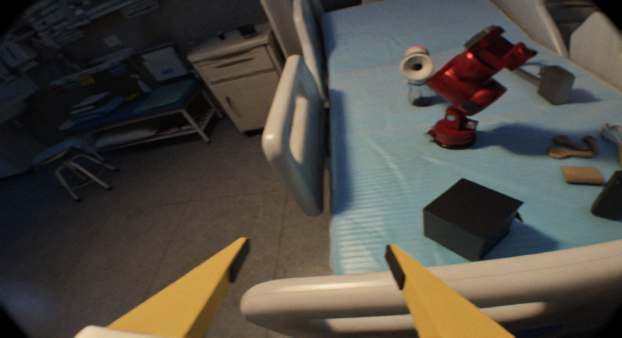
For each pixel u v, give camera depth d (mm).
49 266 1600
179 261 1406
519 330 340
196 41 2059
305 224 1401
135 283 1356
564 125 681
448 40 1228
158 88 2304
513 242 491
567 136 636
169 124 2306
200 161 2099
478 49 480
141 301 1264
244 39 1686
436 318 92
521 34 1144
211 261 127
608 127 635
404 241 551
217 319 1117
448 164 678
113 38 2016
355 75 1203
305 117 838
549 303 251
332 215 662
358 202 657
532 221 511
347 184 712
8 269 1670
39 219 2053
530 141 669
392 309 234
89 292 1372
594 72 870
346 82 1175
